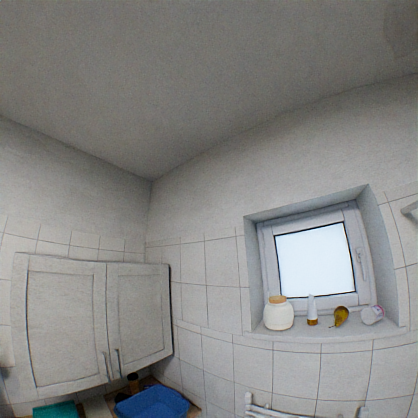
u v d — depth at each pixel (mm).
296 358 380
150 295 730
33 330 245
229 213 781
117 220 1025
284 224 760
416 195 273
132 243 1077
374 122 410
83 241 771
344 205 602
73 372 277
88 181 884
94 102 558
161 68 479
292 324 520
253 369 450
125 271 653
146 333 621
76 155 823
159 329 691
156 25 308
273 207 647
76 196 794
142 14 259
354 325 344
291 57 421
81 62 355
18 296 247
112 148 910
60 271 409
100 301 503
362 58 320
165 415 397
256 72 512
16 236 438
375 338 240
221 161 915
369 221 462
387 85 354
